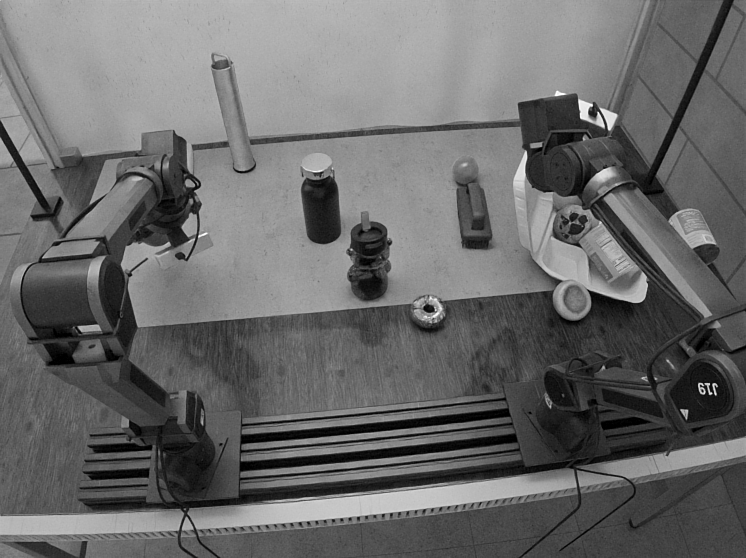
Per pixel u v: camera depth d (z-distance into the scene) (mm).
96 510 744
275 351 922
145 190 595
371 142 1303
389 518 779
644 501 1407
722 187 1378
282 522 740
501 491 763
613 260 953
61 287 416
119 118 1233
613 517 1383
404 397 863
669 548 1319
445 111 1323
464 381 879
